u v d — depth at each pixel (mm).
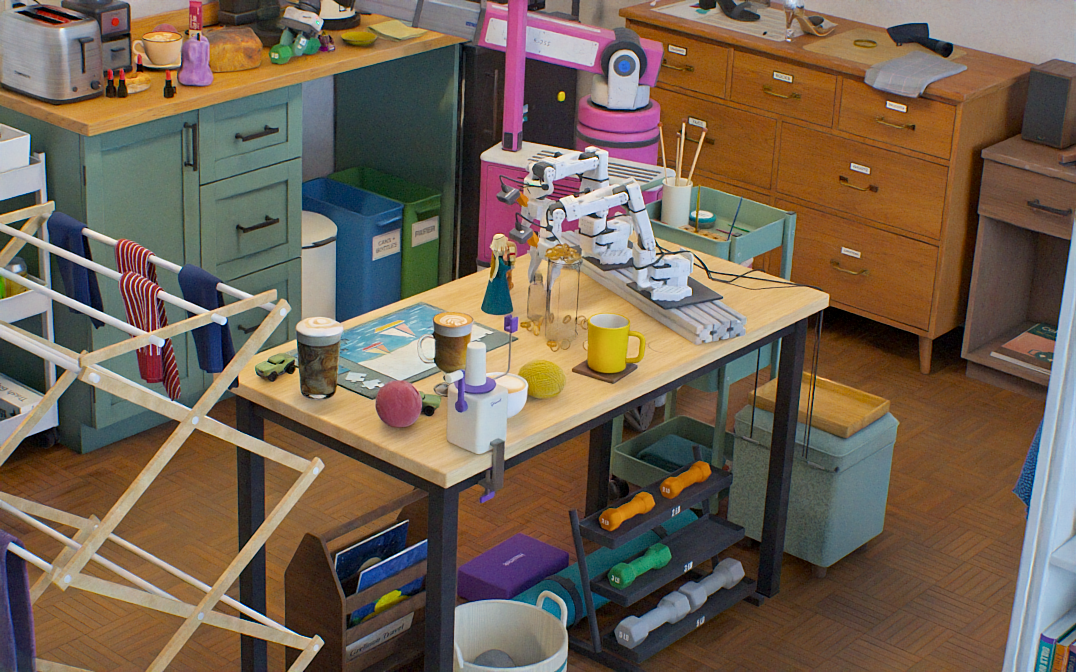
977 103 5574
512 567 4592
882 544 4920
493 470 3631
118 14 5075
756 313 4278
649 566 4390
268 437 5319
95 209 4894
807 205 5941
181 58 5099
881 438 4715
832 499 4636
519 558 4632
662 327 4186
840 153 5814
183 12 5552
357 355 3972
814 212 5930
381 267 5827
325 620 4111
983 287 5770
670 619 4434
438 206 5910
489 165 5309
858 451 4644
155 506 4941
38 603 4496
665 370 3986
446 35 5645
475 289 4335
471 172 5925
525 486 5126
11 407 5073
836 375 5845
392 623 4282
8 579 3322
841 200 5856
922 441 5463
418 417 3742
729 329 4147
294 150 5357
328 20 5627
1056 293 5974
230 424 5380
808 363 5916
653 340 4121
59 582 3158
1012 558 4879
